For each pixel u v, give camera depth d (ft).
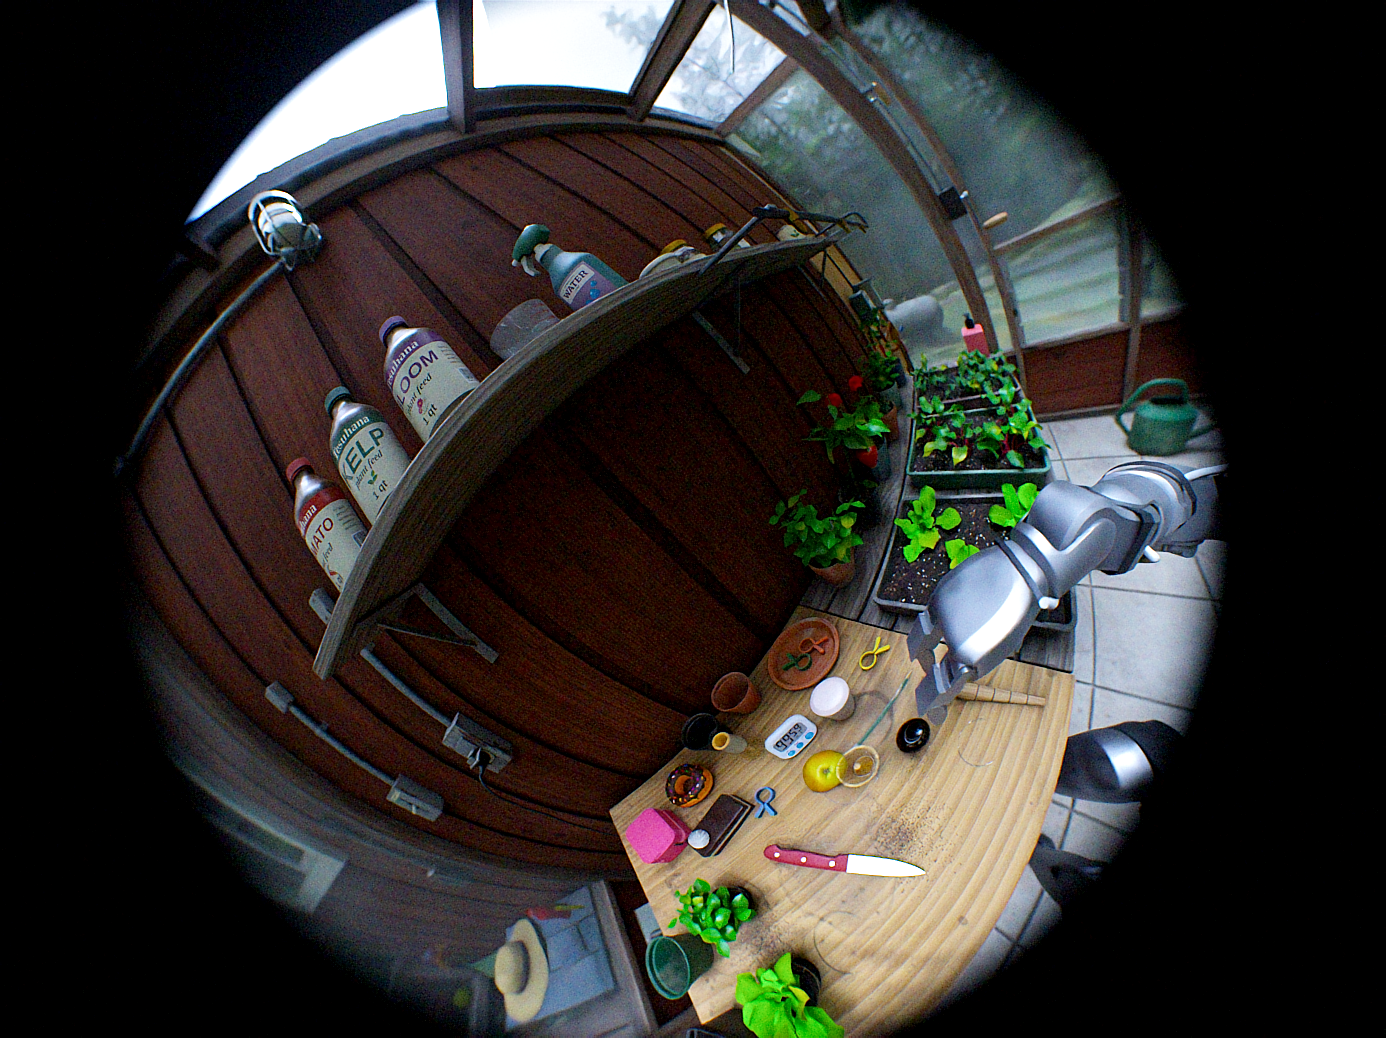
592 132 0.996
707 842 0.677
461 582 1.077
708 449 1.620
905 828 0.305
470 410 0.541
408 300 0.765
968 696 0.487
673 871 0.638
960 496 1.007
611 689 1.397
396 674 0.826
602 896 0.897
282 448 0.432
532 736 1.205
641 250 1.398
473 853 0.702
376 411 0.560
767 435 1.815
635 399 1.436
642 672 1.472
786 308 1.995
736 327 1.463
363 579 0.394
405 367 0.508
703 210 1.635
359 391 0.730
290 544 0.491
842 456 2.234
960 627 0.310
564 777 1.228
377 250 0.522
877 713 0.843
